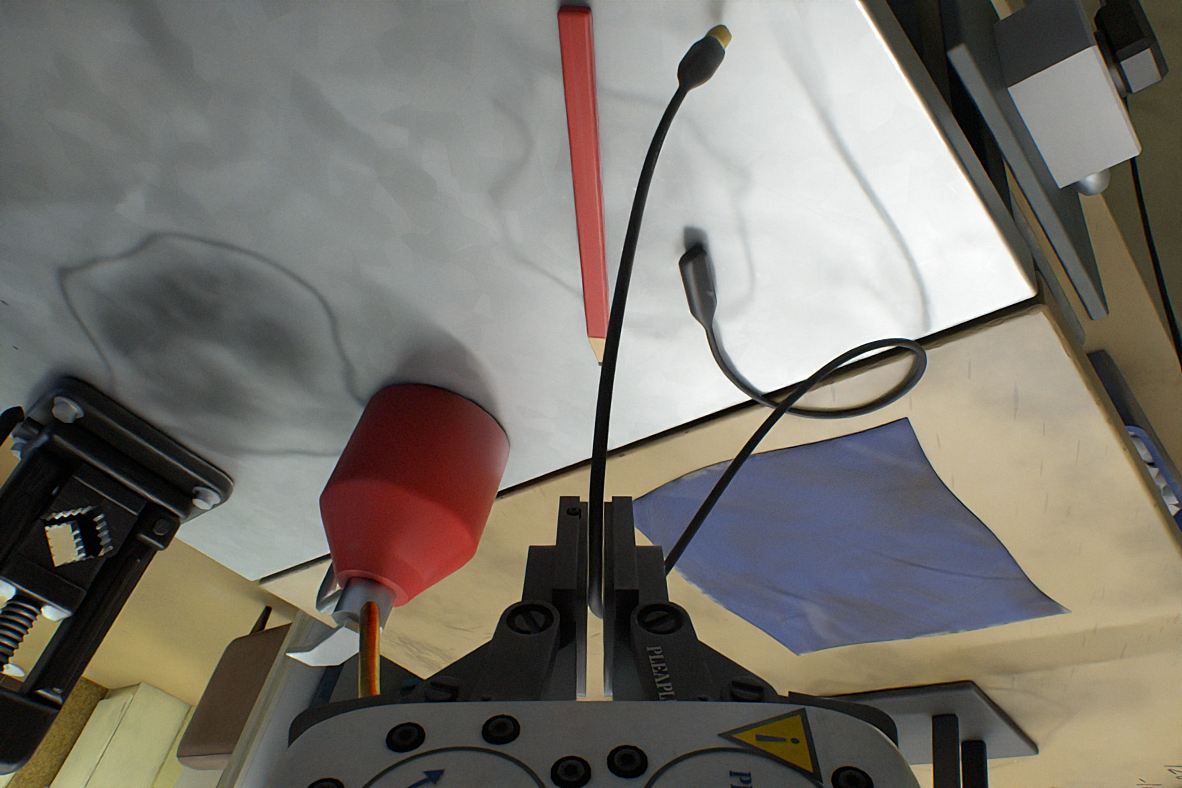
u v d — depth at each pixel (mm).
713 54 275
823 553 529
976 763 669
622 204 357
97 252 452
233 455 588
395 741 125
